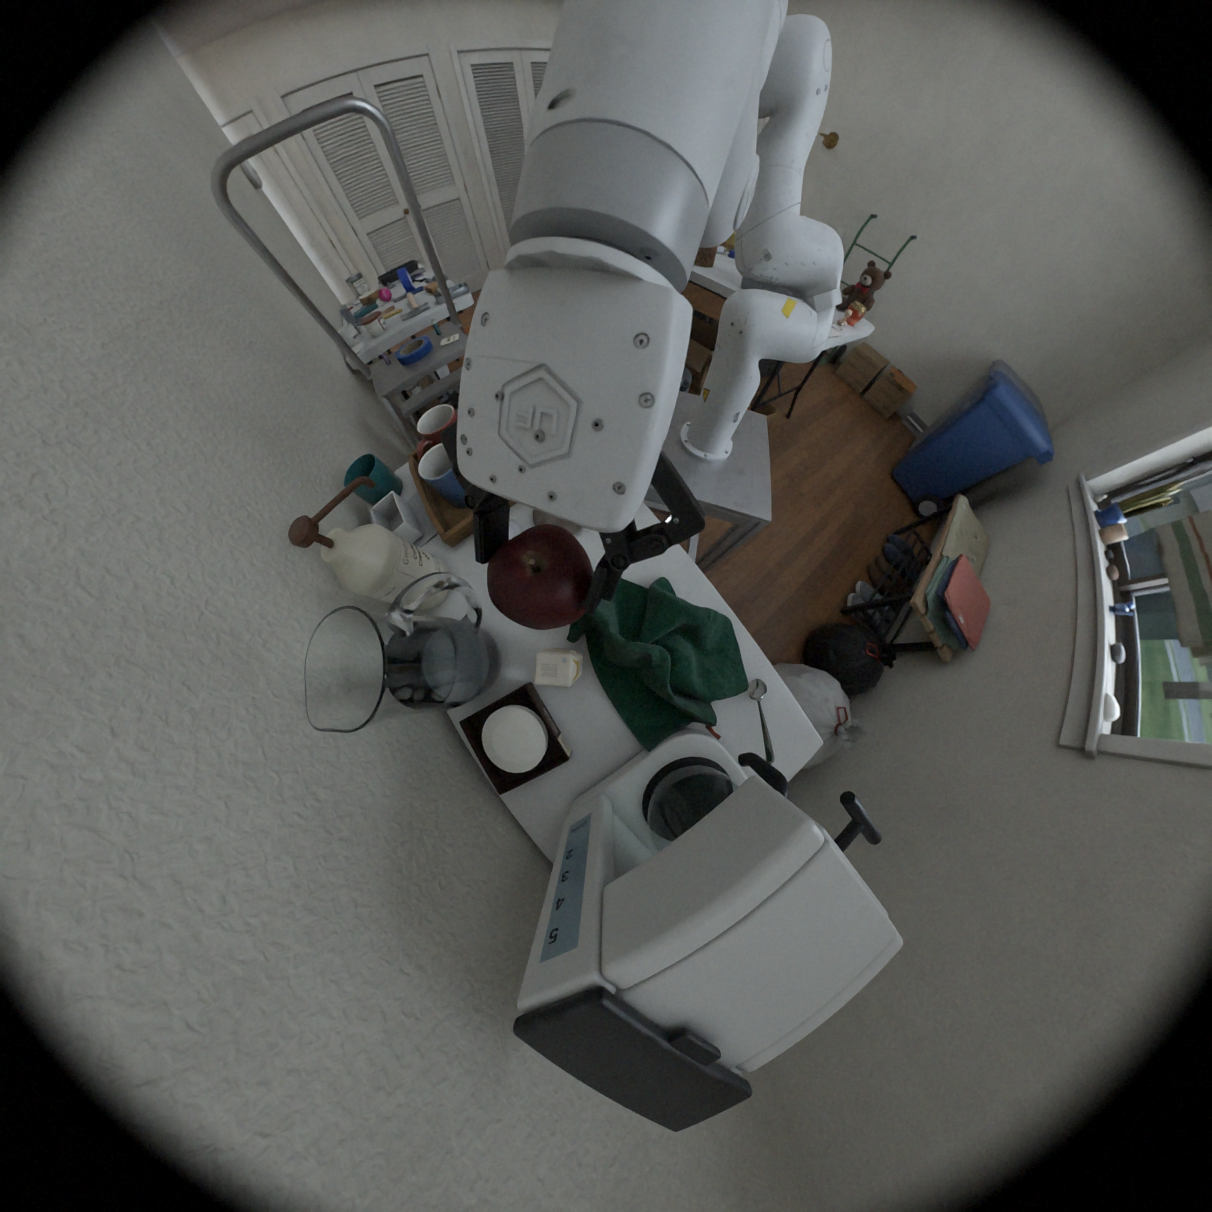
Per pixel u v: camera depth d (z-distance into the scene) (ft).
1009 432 1.856
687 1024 0.176
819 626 3.568
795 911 0.240
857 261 3.345
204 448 0.427
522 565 0.527
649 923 0.286
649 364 0.238
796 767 0.984
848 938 0.206
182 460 0.345
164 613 0.244
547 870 0.892
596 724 1.077
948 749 1.365
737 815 0.412
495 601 0.519
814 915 0.233
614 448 0.300
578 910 0.382
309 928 0.190
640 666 1.080
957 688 1.692
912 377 4.152
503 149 3.195
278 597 0.598
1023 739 0.823
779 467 4.360
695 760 0.916
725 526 4.027
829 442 4.590
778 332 0.814
